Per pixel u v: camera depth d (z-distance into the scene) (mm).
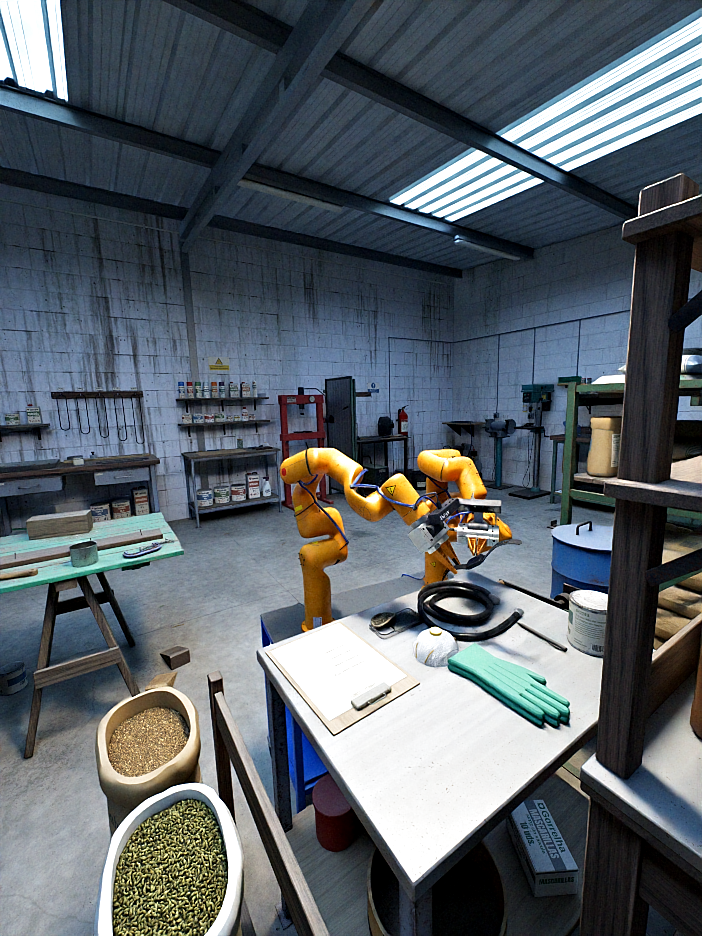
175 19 2159
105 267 4280
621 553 545
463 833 566
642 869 569
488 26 2187
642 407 505
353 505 1138
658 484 500
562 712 748
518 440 6311
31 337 4015
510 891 921
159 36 2232
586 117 2894
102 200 4048
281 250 5303
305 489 1305
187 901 634
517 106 2778
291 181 3724
